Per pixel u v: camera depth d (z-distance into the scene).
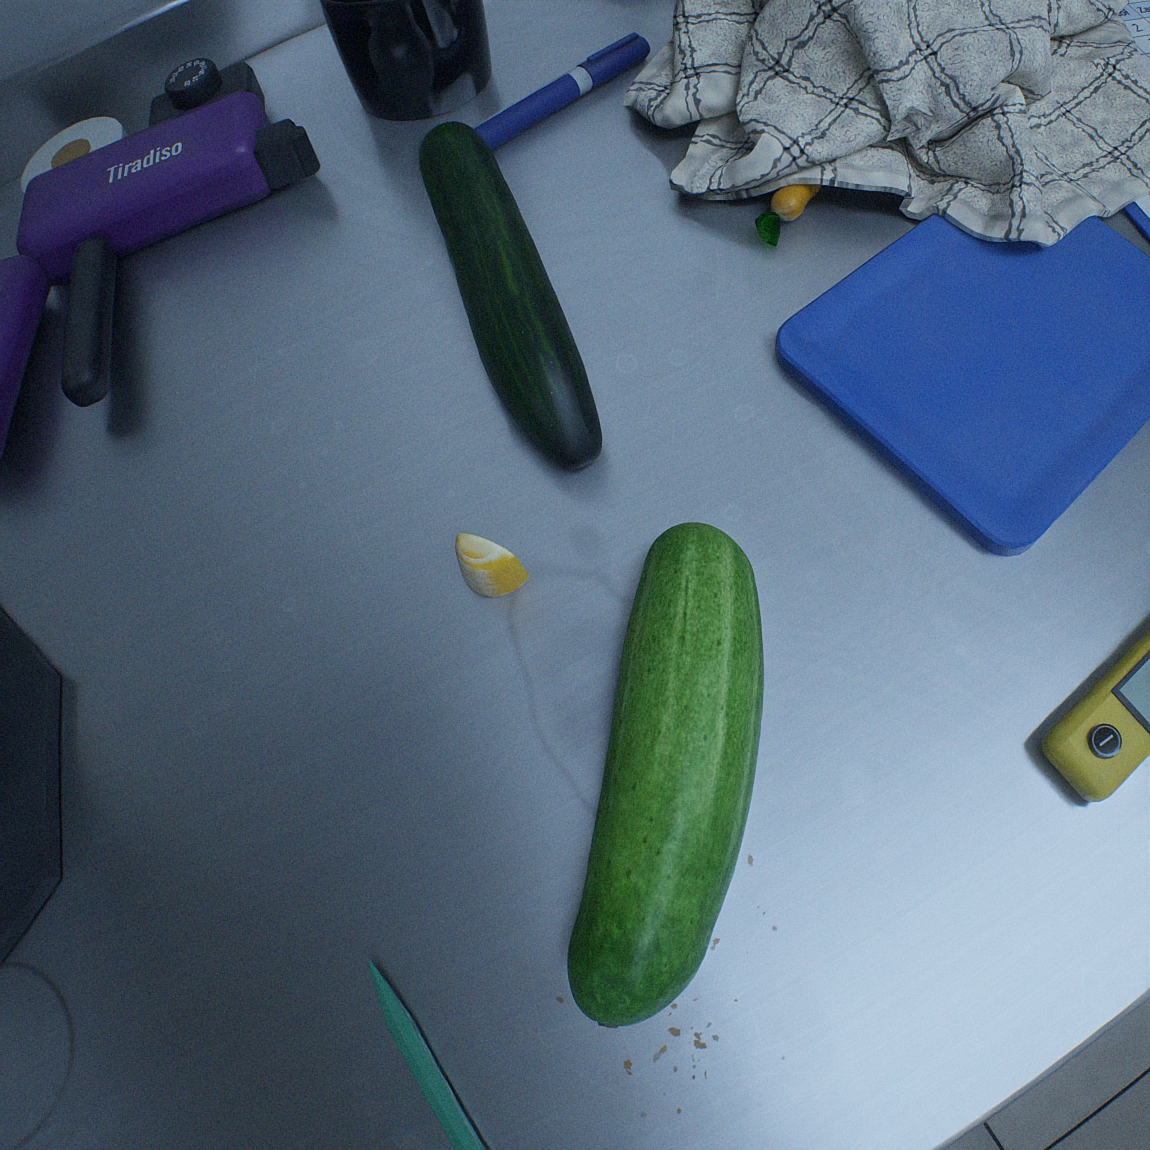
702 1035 0.269
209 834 0.296
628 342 0.389
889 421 0.359
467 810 0.303
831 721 0.317
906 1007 0.272
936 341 0.379
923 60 0.381
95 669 0.323
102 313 0.375
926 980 0.276
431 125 0.458
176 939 0.277
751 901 0.289
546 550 0.346
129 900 0.283
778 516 0.352
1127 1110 0.954
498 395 0.356
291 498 0.357
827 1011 0.273
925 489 0.353
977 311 0.386
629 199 0.428
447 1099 0.252
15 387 0.369
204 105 0.419
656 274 0.406
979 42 0.371
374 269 0.411
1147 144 0.429
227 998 0.269
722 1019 0.272
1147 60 0.485
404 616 0.335
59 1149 0.243
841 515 0.352
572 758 0.311
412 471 0.362
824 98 0.405
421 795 0.305
